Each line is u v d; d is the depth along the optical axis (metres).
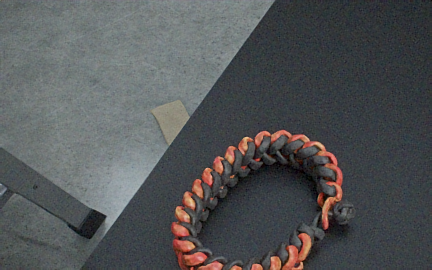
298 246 0.320
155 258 0.340
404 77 0.417
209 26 1.767
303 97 0.411
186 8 1.825
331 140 0.386
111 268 0.337
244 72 0.429
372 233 0.342
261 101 0.410
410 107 0.399
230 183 0.361
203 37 1.738
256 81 0.423
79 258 1.307
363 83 0.416
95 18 1.820
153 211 0.360
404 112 0.397
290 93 0.414
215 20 1.782
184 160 0.382
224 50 1.698
